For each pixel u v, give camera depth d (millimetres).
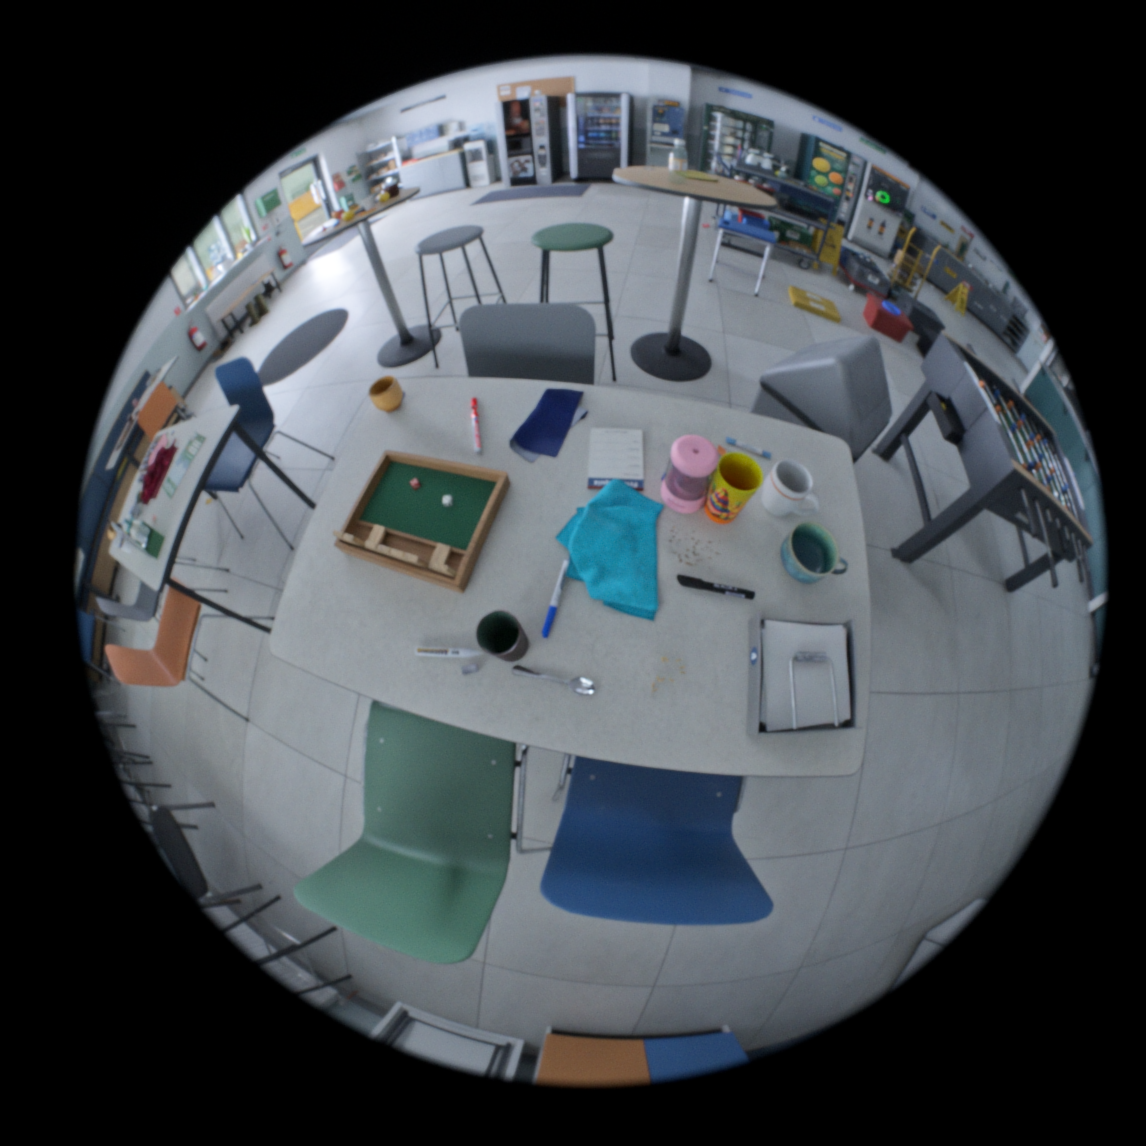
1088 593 1298
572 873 531
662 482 748
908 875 916
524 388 849
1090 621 1186
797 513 702
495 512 717
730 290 2246
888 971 618
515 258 2458
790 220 3314
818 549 673
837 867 1012
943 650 1309
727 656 627
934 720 1196
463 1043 553
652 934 971
